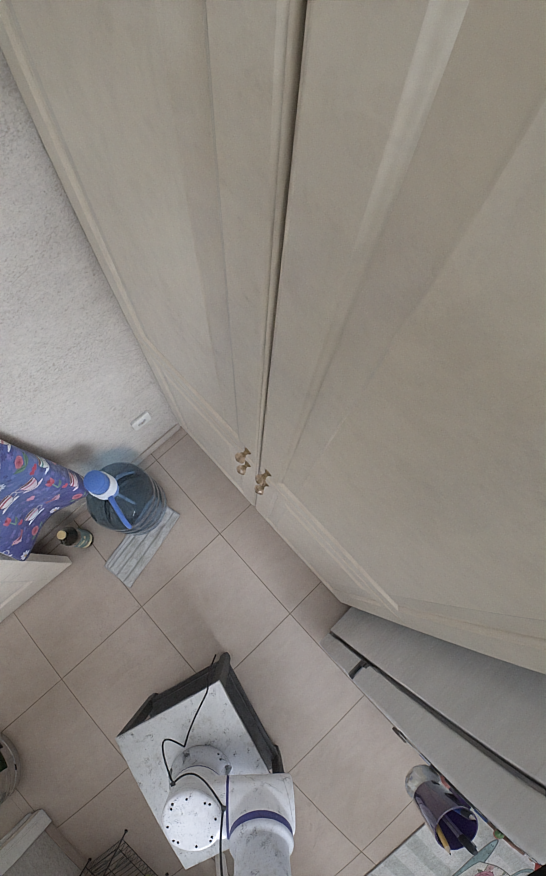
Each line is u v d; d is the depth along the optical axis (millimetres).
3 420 1182
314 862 1635
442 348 293
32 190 764
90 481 1504
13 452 1196
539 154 163
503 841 1638
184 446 2206
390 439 447
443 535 506
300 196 299
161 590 1993
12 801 1684
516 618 504
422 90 186
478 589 532
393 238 270
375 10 170
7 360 1032
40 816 1629
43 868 1392
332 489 751
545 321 215
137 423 1800
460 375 297
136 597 1981
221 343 699
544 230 184
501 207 193
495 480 347
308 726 1820
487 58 157
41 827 1579
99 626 1938
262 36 225
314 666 1899
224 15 233
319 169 267
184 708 1367
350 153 239
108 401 1529
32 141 696
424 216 238
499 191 189
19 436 1291
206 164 377
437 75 178
